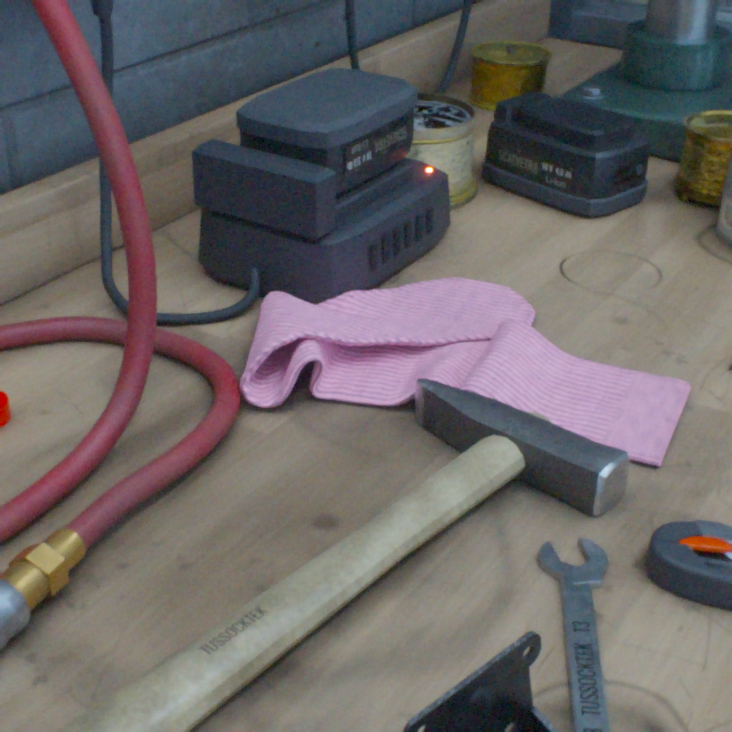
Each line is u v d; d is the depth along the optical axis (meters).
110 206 0.751
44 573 0.499
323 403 0.655
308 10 0.998
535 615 0.511
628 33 1.053
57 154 0.804
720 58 1.039
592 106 0.915
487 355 0.658
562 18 1.344
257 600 0.486
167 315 0.726
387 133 0.770
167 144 0.834
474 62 1.100
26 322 0.699
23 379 0.671
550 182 0.892
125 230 0.571
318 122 0.719
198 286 0.776
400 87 0.782
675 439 0.631
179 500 0.576
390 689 0.473
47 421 0.634
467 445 0.605
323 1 1.012
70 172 0.781
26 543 0.546
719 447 0.626
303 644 0.493
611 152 0.865
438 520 0.541
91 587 0.521
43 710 0.460
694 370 0.695
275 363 0.681
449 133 0.868
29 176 0.789
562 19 1.345
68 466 0.574
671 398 0.657
